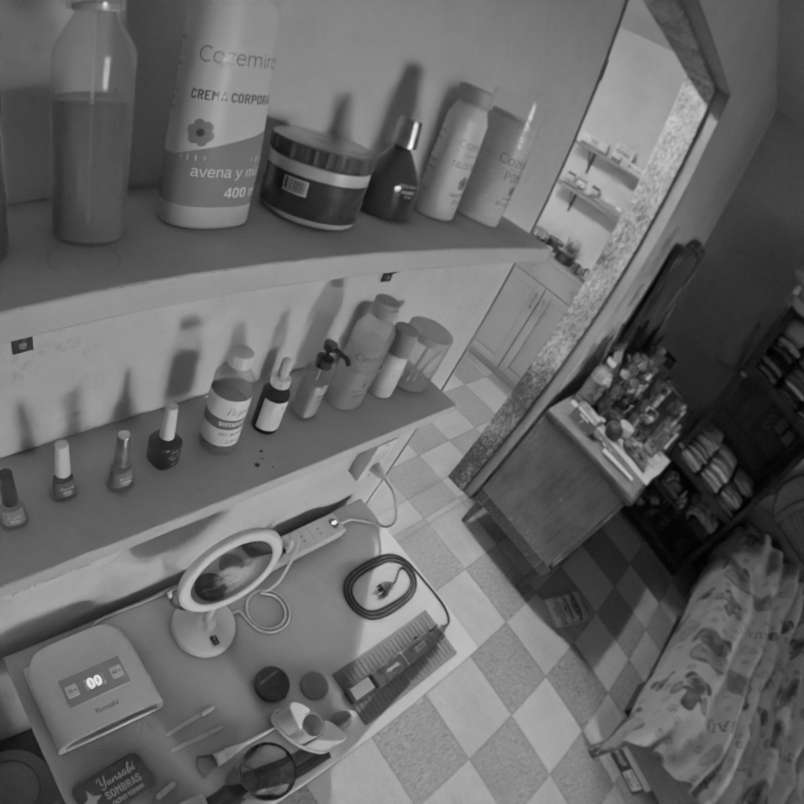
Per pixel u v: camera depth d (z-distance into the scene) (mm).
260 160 389
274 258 301
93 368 503
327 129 385
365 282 588
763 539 1413
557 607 1821
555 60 377
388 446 978
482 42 340
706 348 1709
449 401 663
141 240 300
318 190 315
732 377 1598
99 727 758
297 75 330
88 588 892
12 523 474
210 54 224
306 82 338
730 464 1616
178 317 500
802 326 1000
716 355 1645
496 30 329
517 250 412
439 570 1953
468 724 1551
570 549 1591
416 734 1534
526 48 355
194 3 206
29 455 541
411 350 585
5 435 517
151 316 483
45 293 253
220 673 913
